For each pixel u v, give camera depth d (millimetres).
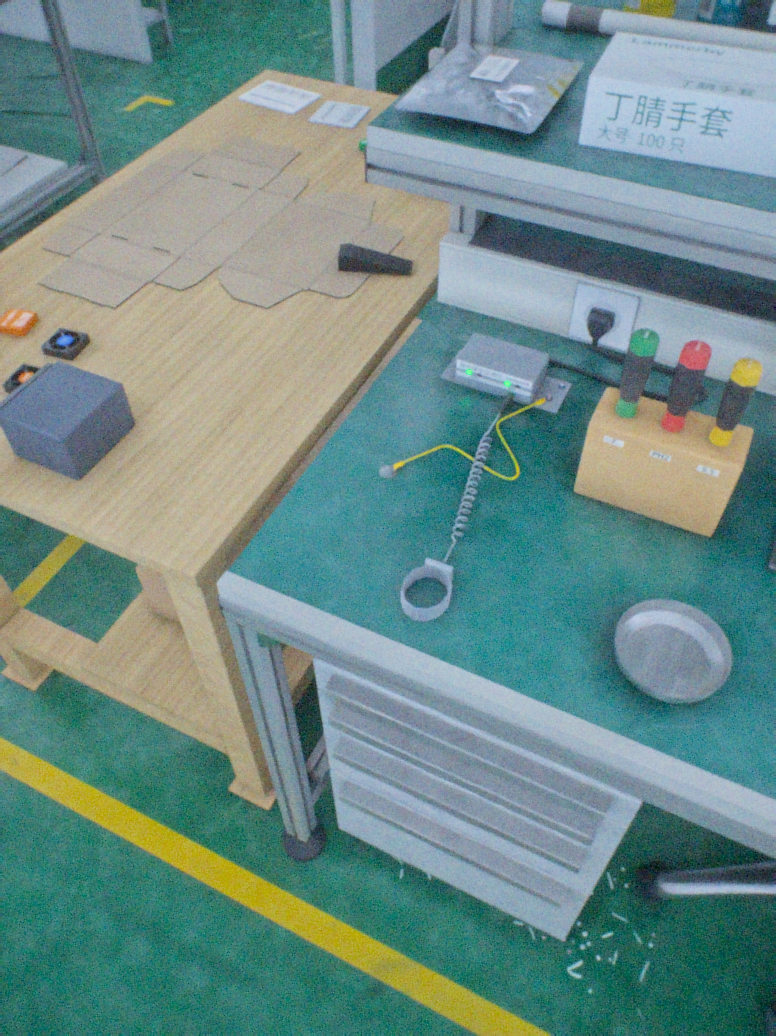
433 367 1141
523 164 817
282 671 1065
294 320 1280
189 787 1580
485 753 955
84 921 1426
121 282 1346
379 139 869
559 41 1005
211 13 4265
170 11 4289
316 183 1560
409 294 1323
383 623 868
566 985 1356
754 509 967
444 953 1388
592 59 969
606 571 910
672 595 888
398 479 1003
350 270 1357
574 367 1129
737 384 811
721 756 769
